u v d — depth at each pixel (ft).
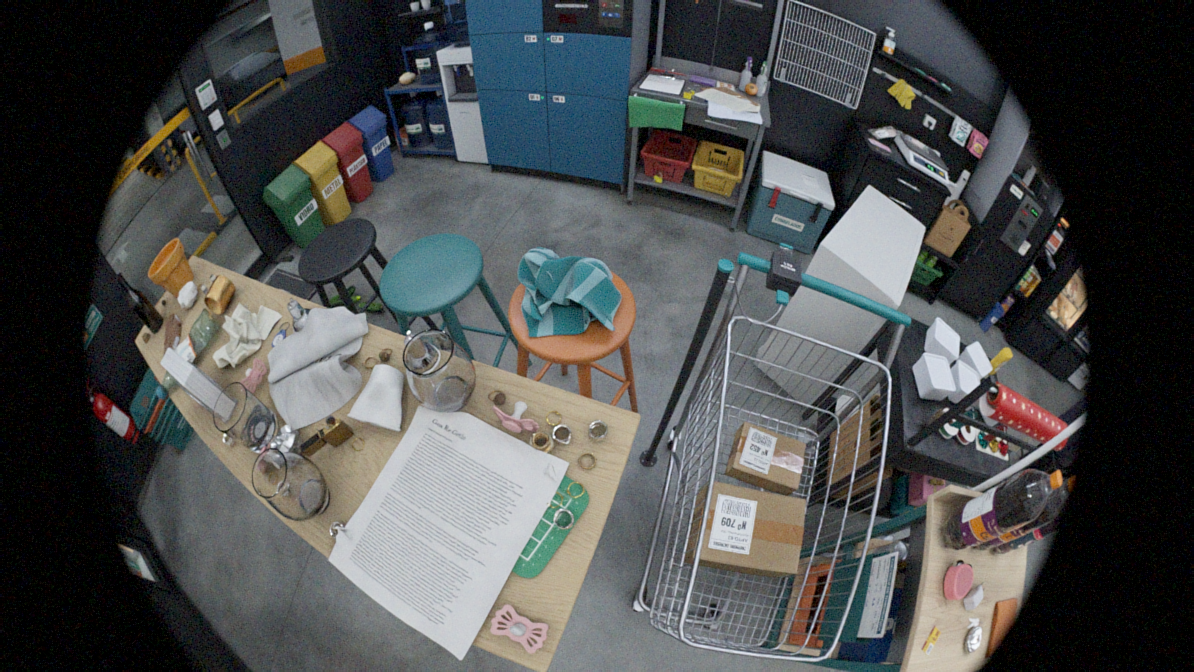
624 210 7.876
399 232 7.641
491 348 6.032
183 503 4.166
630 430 1.661
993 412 1.824
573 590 1.307
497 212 7.870
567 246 7.256
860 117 5.628
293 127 6.204
